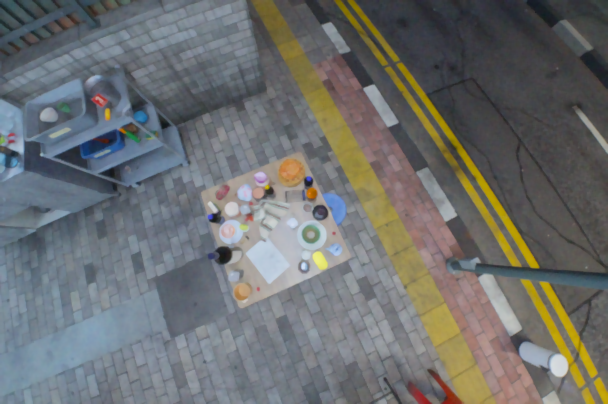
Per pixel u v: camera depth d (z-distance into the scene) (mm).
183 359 1735
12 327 1789
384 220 2017
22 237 2006
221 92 2154
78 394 1655
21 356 1723
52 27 1178
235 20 1567
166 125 2235
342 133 2250
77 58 1324
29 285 1887
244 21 1601
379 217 2021
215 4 1413
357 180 2120
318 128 2268
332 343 1758
